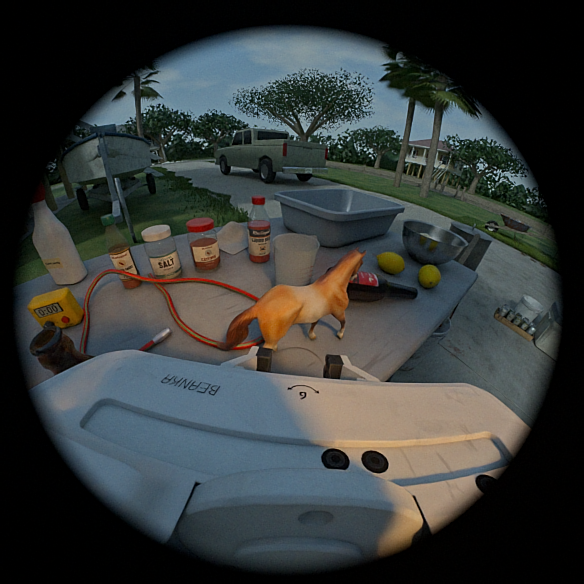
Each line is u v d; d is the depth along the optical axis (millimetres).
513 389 970
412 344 342
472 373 1093
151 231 386
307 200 804
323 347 330
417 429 59
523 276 2429
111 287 423
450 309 436
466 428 56
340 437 56
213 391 72
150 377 73
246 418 61
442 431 57
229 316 375
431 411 67
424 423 61
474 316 1557
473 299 1773
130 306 377
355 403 73
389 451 53
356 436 57
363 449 54
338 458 50
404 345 339
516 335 1371
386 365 305
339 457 51
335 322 378
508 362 1146
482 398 73
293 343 334
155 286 435
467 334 1376
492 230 4289
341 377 123
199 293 423
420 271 491
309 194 797
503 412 61
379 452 52
